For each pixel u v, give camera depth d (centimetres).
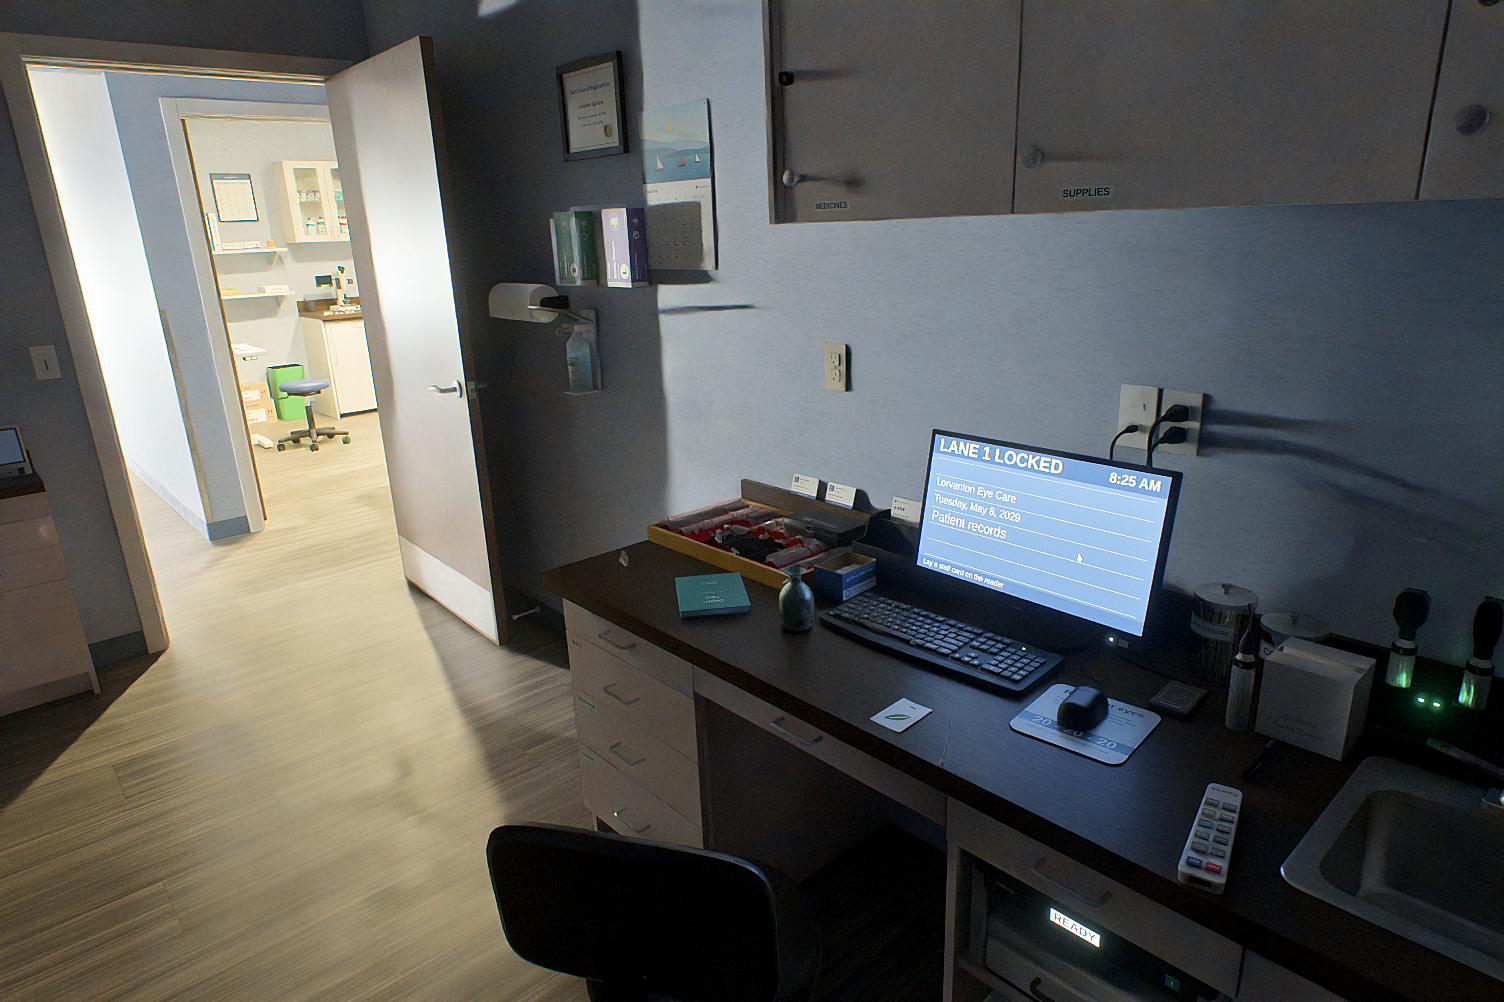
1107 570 155.8
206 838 245.1
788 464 239.0
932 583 184.0
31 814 258.4
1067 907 130.6
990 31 135.4
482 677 327.8
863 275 206.0
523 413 341.5
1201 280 152.7
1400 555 140.3
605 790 224.8
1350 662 133.5
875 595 189.1
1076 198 131.4
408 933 209.1
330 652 352.2
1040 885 129.2
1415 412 134.7
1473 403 129.4
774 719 166.8
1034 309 176.6
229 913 217.4
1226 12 112.2
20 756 288.2
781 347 231.0
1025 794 126.1
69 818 255.9
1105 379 169.2
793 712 155.7
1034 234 173.1
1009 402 185.4
